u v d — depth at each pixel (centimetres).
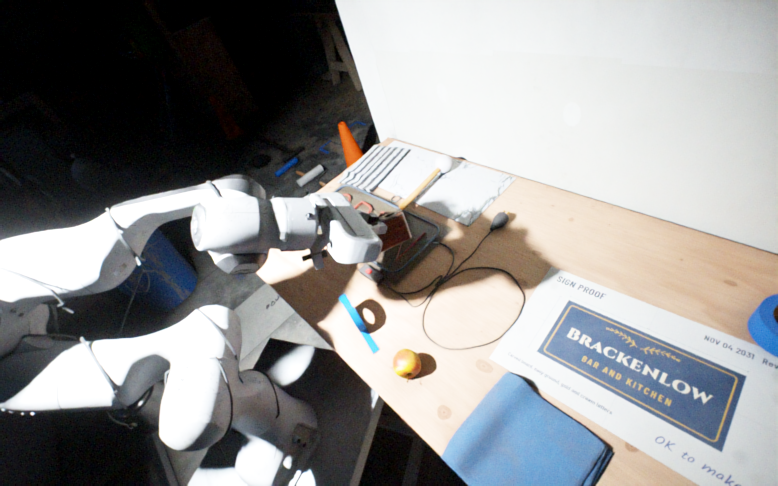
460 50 99.0
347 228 62.4
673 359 66.6
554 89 87.2
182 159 385.5
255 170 323.4
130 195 321.2
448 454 64.0
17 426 172.1
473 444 63.6
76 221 354.3
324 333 91.8
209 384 58.7
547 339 75.3
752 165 69.0
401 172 129.1
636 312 74.1
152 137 459.5
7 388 53.5
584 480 57.8
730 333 66.9
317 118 361.4
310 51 427.7
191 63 354.6
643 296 75.9
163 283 217.0
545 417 65.1
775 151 65.2
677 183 81.0
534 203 102.0
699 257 78.2
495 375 73.4
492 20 87.0
